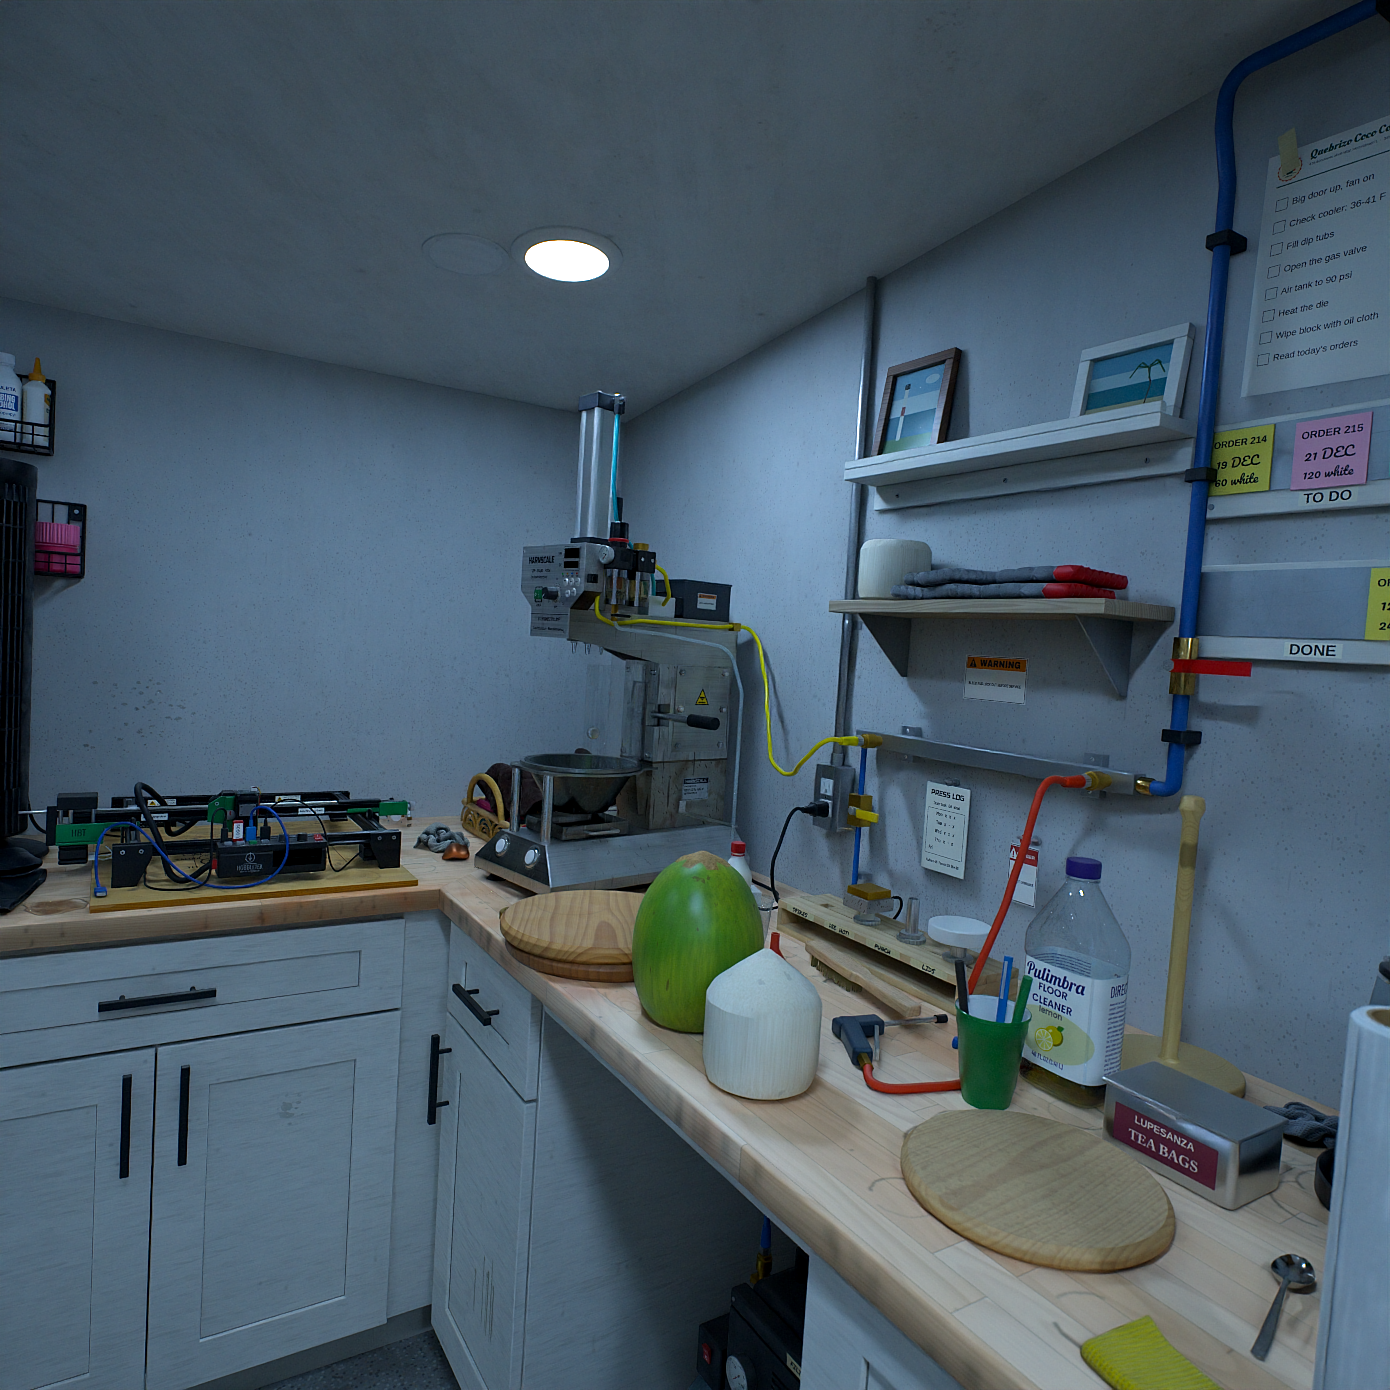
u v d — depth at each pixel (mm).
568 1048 1397
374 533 2187
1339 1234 528
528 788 2072
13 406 1752
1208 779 1160
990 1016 1028
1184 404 1198
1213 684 1158
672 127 1262
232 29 1091
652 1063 1037
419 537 2242
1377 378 1016
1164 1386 599
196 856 1747
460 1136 1629
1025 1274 718
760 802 1948
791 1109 953
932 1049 1122
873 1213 785
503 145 1305
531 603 1727
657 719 1847
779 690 1903
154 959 1466
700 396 2188
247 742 2078
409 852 1932
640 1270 1497
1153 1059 1088
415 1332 1841
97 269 1678
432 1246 1767
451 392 2256
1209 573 1147
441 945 1731
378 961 1652
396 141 1298
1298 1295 714
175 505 1969
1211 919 1153
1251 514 1110
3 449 1804
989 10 1050
